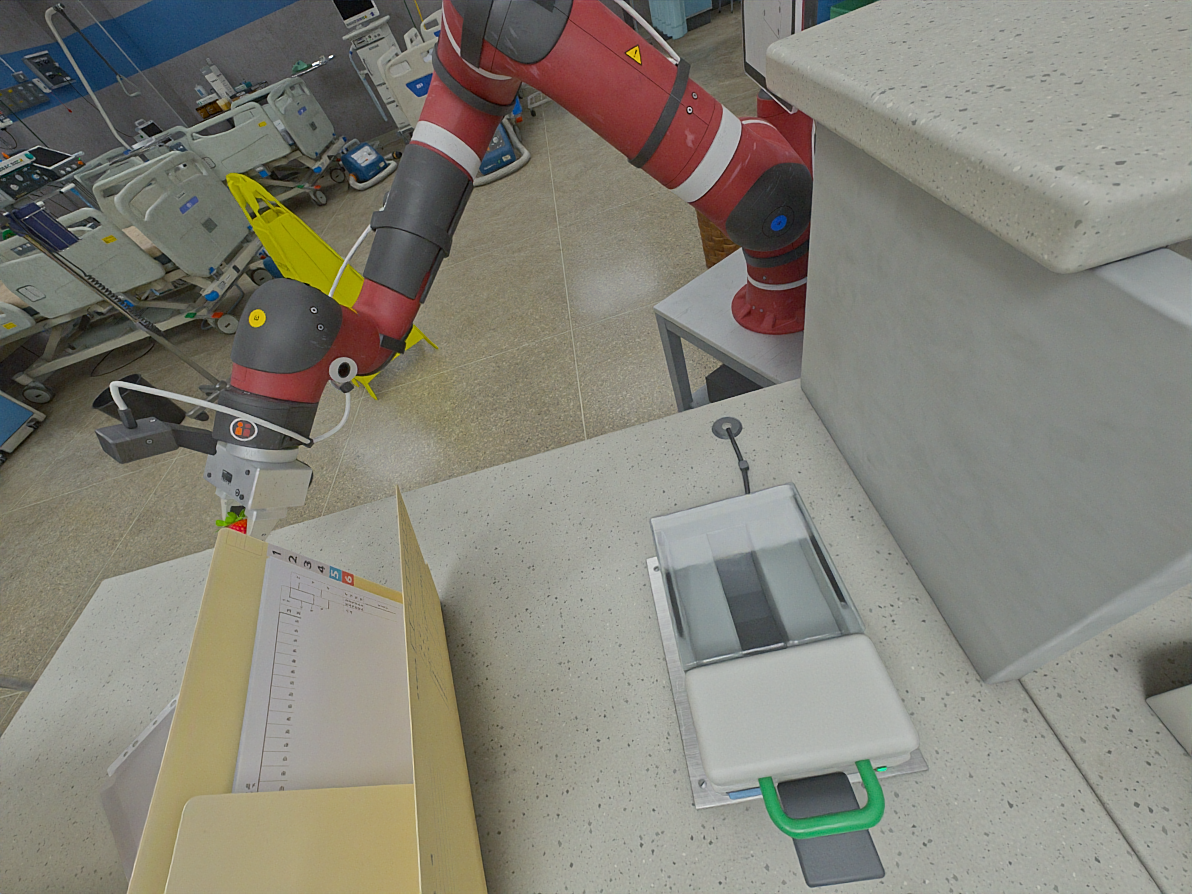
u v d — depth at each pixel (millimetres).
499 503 626
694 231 2370
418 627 344
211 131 5600
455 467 1773
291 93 4369
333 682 368
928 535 383
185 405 2781
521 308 2380
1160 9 233
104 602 729
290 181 4886
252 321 467
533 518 593
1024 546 275
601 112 502
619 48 475
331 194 5041
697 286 1106
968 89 238
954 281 269
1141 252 181
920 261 294
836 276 413
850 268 384
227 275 3038
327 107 5562
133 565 1956
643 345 1912
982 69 248
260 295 473
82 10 4556
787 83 363
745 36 729
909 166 252
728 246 1717
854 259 373
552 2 446
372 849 314
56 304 2802
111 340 3239
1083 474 221
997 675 344
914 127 241
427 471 1804
